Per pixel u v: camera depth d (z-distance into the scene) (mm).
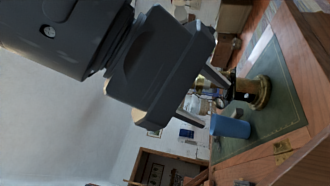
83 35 73
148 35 101
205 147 3860
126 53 93
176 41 112
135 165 3620
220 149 616
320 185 102
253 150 337
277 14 338
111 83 101
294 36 264
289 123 236
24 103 1418
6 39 72
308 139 198
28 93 1437
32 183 1586
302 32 247
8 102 1293
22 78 1367
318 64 203
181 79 120
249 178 335
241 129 363
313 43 229
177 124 4274
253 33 2433
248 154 358
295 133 221
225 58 3724
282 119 255
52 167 1853
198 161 3640
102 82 2582
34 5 63
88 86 2244
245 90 326
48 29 70
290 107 240
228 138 535
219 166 589
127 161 3700
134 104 113
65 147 1999
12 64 1277
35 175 1649
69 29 70
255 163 319
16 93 1340
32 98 1480
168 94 119
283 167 115
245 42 2777
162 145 3921
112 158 3460
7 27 66
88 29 72
